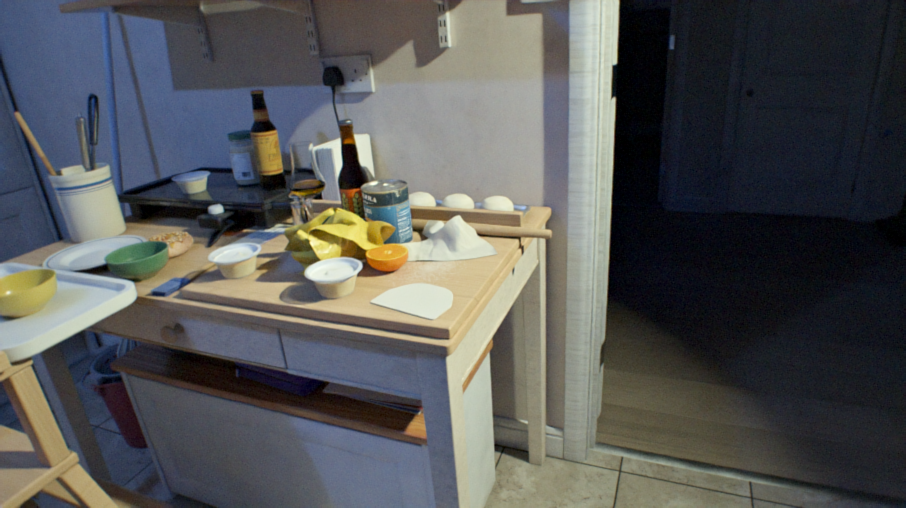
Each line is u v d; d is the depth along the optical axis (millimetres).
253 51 1401
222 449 1288
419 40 1231
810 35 2819
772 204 3204
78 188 1178
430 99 1277
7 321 831
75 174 1167
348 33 1287
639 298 2377
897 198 2951
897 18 2637
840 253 2676
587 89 1128
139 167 1721
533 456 1505
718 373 1843
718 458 1487
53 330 771
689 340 2044
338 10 1273
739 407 1675
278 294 873
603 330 1552
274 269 970
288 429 1152
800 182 3112
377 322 783
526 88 1187
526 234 1022
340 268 875
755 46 2928
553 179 1244
